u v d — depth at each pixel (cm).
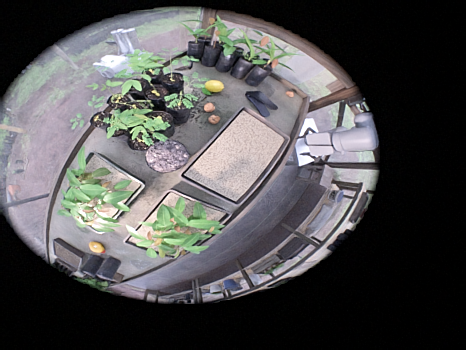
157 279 112.2
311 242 58.3
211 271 115.0
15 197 108.1
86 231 41.6
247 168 38.9
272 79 45.8
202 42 32.5
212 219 38.0
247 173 38.8
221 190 38.5
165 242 32.6
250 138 39.3
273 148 39.3
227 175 38.7
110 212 37.7
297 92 44.9
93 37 116.1
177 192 36.8
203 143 43.8
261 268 75.4
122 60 93.7
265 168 39.6
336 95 32.4
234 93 44.9
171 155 24.7
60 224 41.4
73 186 30.1
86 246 40.6
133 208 42.7
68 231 41.1
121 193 31.3
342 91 26.5
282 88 45.5
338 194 76.6
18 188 110.8
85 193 28.2
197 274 114.1
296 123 44.2
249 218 120.4
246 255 117.2
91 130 42.8
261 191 39.7
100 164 38.4
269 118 44.7
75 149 41.0
